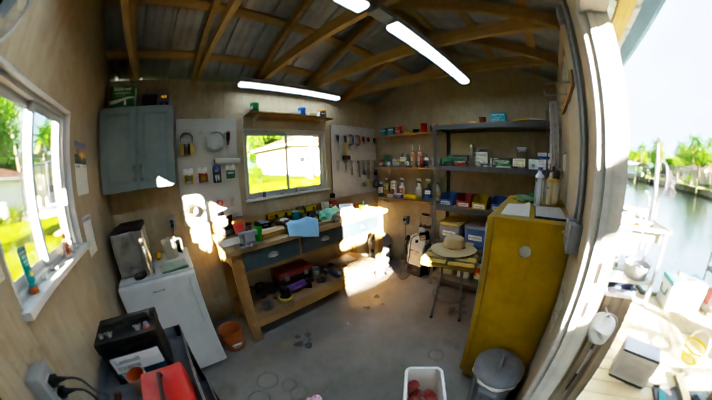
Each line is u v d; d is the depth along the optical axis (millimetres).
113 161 954
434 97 2624
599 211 488
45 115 280
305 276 2270
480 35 1112
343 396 1170
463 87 2354
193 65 1404
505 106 2085
